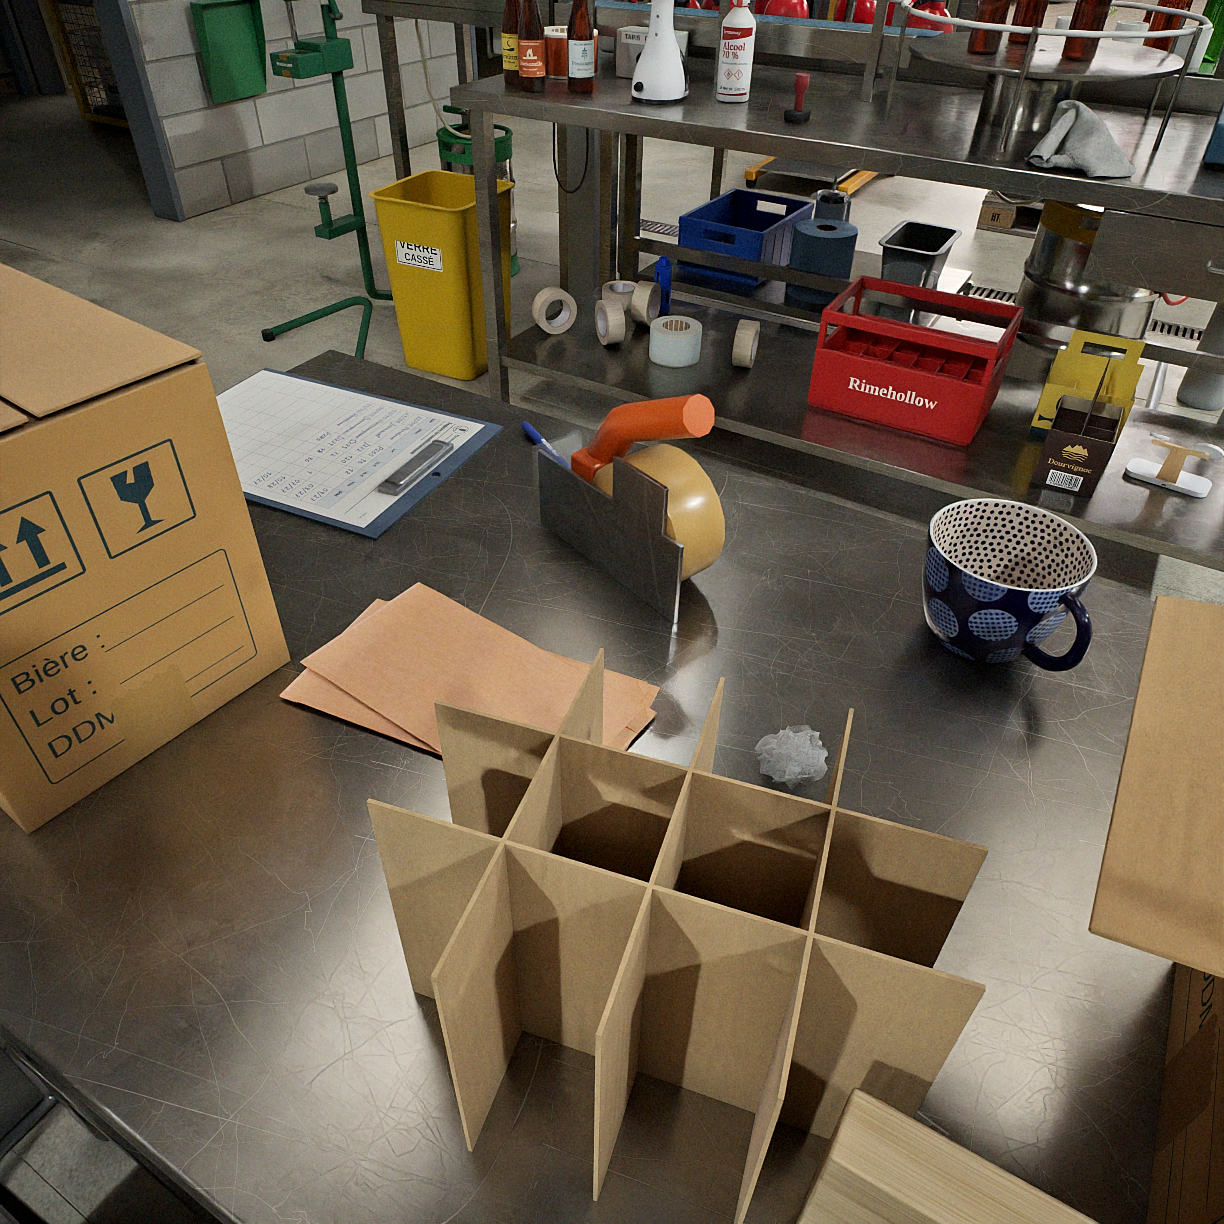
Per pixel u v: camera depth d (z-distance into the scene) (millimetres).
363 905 521
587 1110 437
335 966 492
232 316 3186
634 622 716
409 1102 439
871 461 2095
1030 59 1725
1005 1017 475
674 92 1962
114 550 525
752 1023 387
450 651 678
